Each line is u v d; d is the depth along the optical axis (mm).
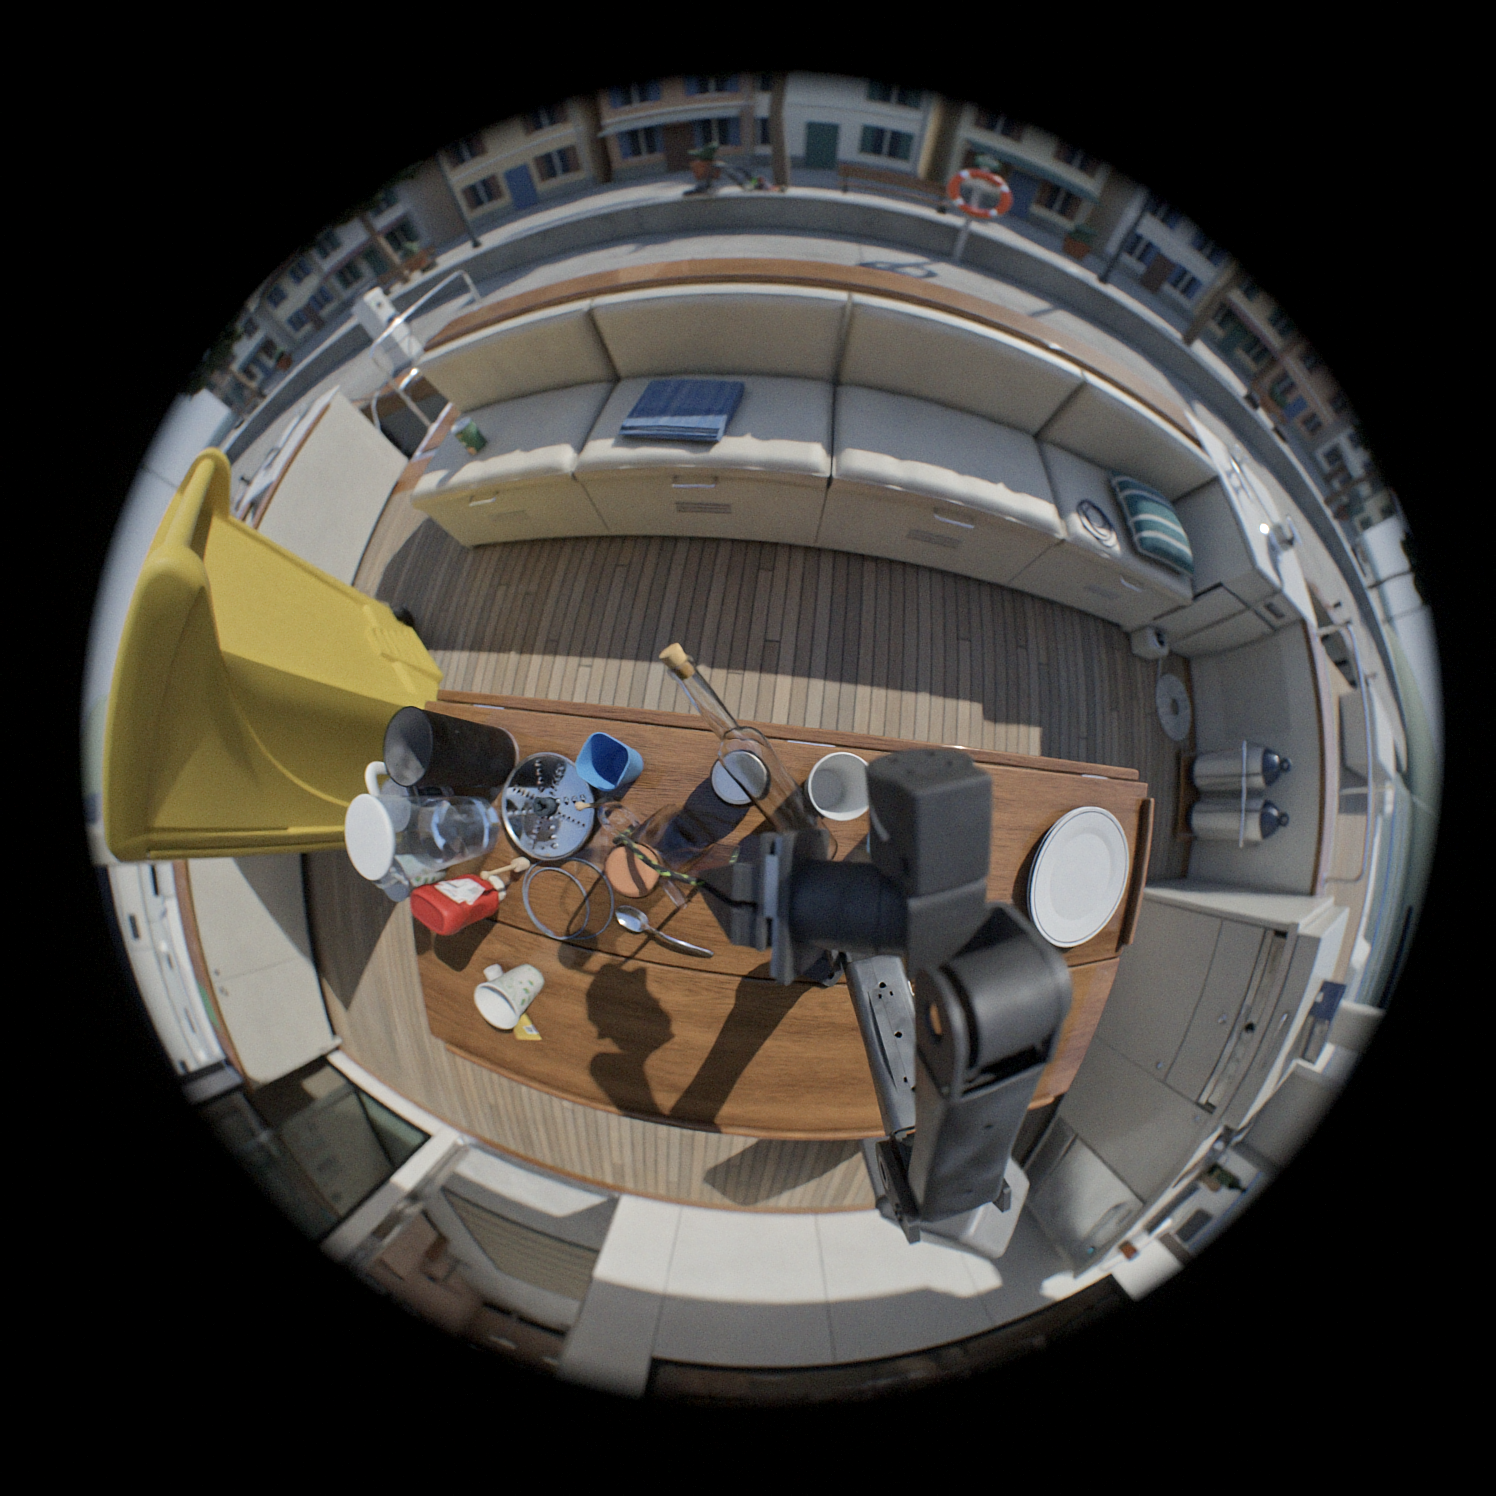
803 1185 1076
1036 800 566
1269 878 715
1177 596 932
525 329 658
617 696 1316
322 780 645
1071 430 844
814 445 917
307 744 557
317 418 687
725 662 1328
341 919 1196
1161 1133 448
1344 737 809
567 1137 1099
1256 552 569
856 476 923
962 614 1352
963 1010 135
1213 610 890
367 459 1150
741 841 560
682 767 572
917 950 186
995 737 1302
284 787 512
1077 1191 584
